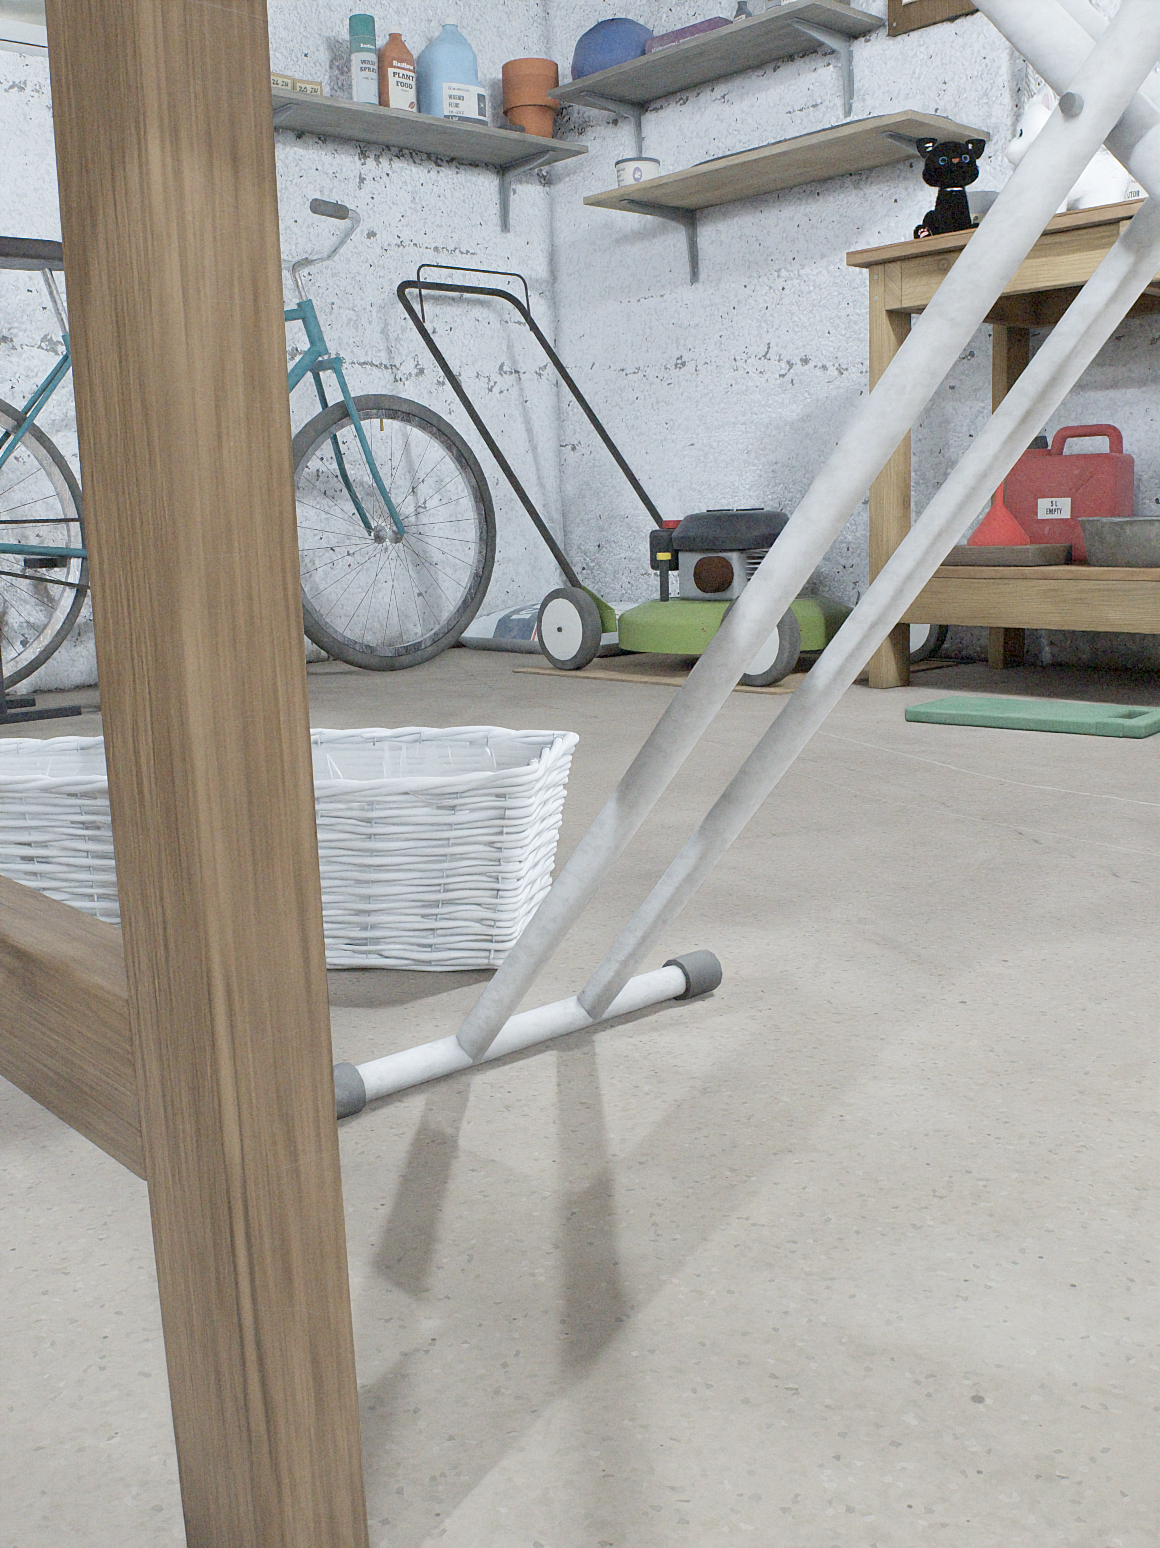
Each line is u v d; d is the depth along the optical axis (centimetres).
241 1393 43.6
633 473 404.5
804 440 358.2
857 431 61.8
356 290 374.4
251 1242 42.4
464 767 126.5
